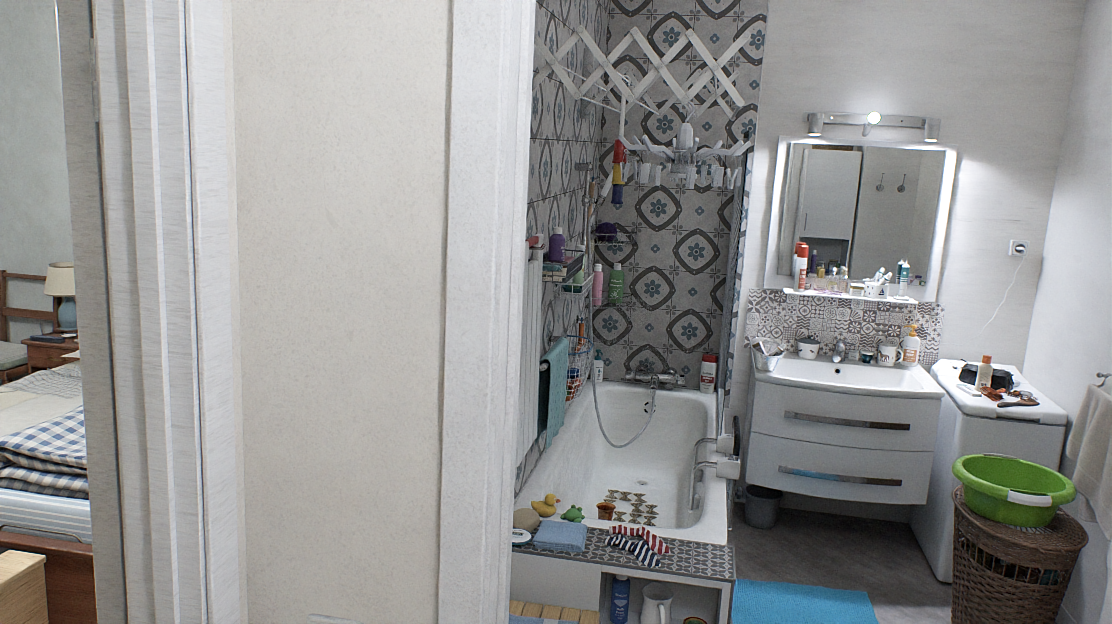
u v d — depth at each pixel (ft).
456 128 3.055
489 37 2.970
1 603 7.715
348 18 3.093
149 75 2.895
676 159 7.887
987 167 12.235
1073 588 10.428
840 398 11.568
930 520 12.135
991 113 12.088
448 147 3.115
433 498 3.407
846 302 12.954
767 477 12.103
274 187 3.277
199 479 3.230
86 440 3.447
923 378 12.100
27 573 7.991
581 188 11.780
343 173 3.212
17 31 14.770
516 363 3.400
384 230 3.225
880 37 12.172
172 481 3.226
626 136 13.102
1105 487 8.947
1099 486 9.244
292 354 3.403
